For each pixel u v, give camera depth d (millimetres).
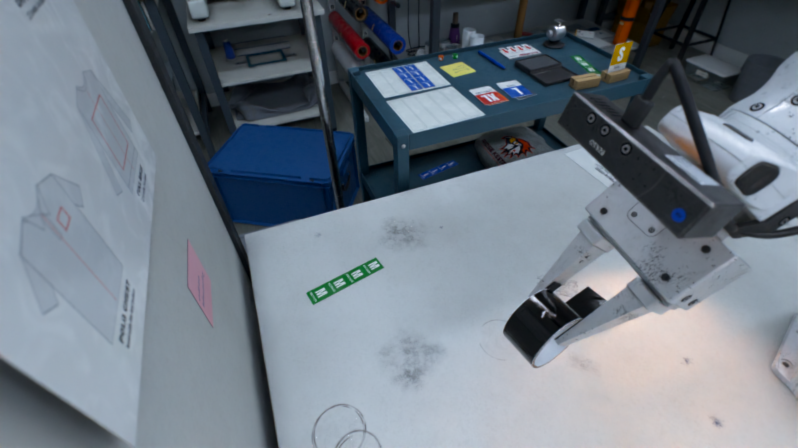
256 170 1759
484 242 833
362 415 591
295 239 848
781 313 700
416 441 564
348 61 2541
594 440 561
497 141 1357
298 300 738
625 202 353
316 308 725
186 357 357
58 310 178
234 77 2198
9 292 152
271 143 1909
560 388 614
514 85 1069
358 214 900
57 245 191
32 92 208
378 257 809
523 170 1004
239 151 1866
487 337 678
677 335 674
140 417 248
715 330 679
